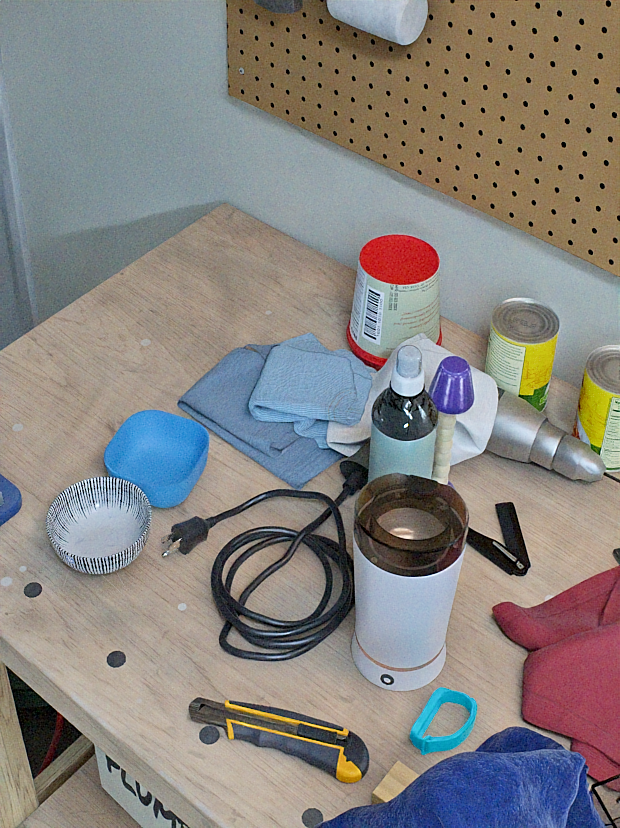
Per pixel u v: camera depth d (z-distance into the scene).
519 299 1.353
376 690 1.104
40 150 1.952
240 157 1.634
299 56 1.440
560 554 1.222
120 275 1.551
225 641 1.133
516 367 1.319
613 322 1.345
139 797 1.653
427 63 1.317
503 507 1.261
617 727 1.062
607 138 1.209
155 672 1.116
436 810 0.809
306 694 1.100
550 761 0.858
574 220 1.286
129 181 1.829
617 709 1.071
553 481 1.295
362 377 1.376
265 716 1.067
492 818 0.813
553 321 1.327
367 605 1.052
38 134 1.934
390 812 0.838
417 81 1.338
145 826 1.694
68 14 1.735
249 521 1.251
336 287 1.536
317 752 1.038
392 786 1.011
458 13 1.257
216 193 1.705
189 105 1.653
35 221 2.067
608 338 1.361
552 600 1.177
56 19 1.759
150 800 1.626
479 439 1.274
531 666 1.092
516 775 0.834
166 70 1.650
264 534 1.221
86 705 1.089
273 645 1.125
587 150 1.232
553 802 0.859
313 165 1.547
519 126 1.275
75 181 1.927
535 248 1.370
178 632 1.149
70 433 1.342
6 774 1.632
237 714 1.072
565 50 1.193
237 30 1.488
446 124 1.340
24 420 1.357
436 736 1.069
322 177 1.547
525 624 1.126
